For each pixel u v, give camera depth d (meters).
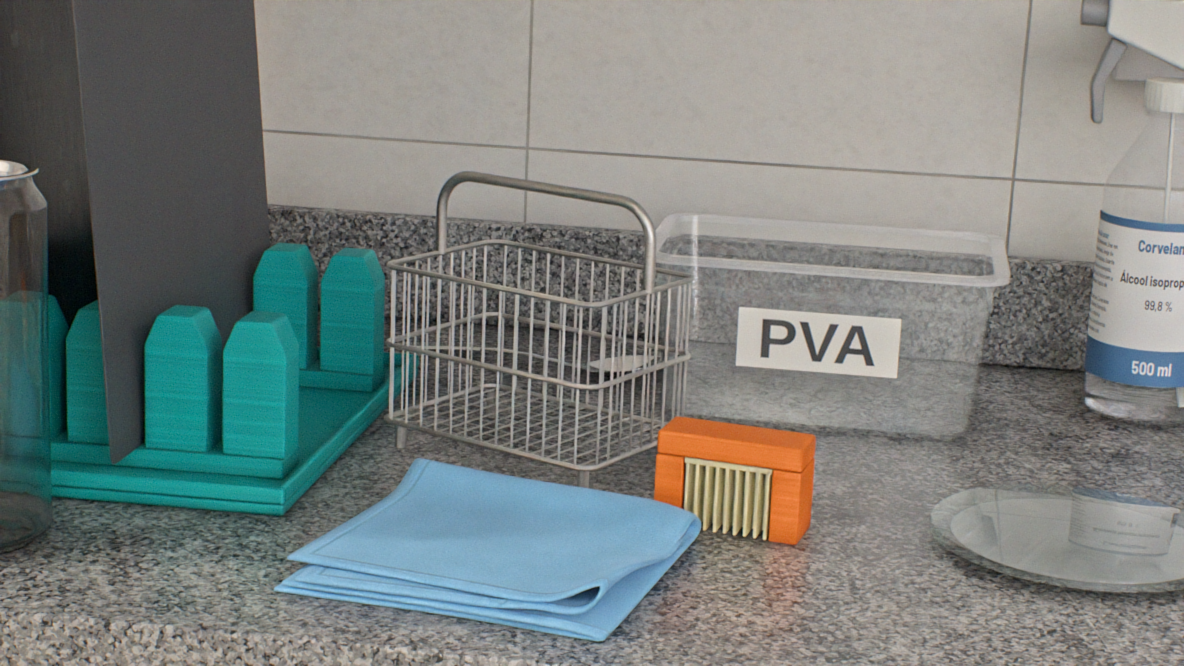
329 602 0.884
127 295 1.018
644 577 0.918
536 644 0.847
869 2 1.320
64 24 1.137
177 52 1.083
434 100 1.378
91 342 1.025
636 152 1.365
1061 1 1.302
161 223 1.062
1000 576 0.952
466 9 1.360
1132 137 1.315
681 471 0.990
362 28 1.374
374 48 1.376
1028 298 1.326
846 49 1.329
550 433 1.144
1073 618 0.905
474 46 1.365
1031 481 1.097
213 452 1.032
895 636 0.874
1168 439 1.188
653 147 1.363
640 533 0.951
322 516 0.992
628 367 1.278
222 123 1.152
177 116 1.083
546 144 1.373
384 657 0.840
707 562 0.952
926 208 1.345
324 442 1.089
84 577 0.902
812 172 1.350
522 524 0.958
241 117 1.184
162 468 1.033
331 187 1.403
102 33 0.985
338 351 1.188
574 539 0.942
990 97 1.322
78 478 0.999
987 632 0.884
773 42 1.335
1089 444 1.171
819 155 1.347
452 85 1.374
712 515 1.004
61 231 1.135
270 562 0.928
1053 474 1.111
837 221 1.355
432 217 1.386
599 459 1.100
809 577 0.938
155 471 1.030
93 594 0.883
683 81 1.350
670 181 1.366
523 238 1.368
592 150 1.369
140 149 1.033
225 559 0.930
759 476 0.980
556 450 1.113
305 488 1.022
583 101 1.363
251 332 1.011
